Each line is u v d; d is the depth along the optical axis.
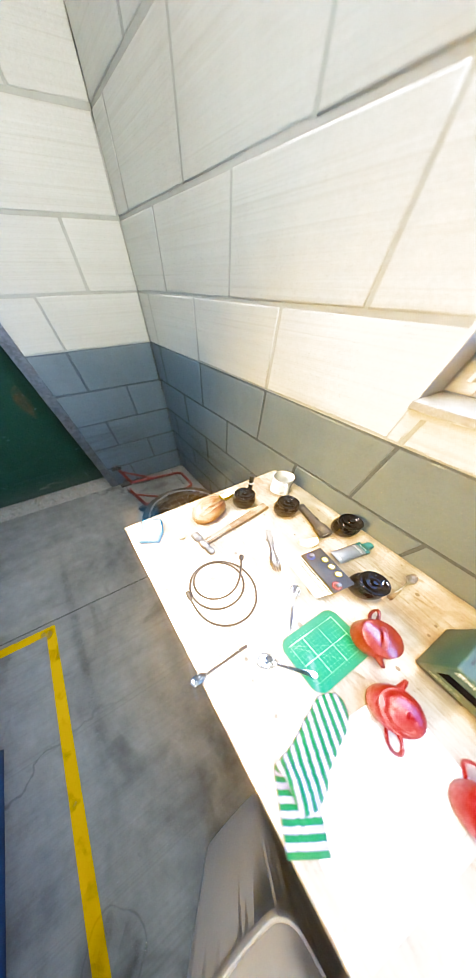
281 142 0.403
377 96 0.301
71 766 0.910
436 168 0.292
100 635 1.241
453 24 0.240
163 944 0.666
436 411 0.403
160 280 0.928
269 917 0.458
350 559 0.639
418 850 0.325
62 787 0.873
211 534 0.726
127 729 0.982
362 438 0.570
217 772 0.894
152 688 1.079
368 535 0.715
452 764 0.381
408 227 0.336
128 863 0.758
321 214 0.408
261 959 0.416
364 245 0.384
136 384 1.494
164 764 0.911
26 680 1.106
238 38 0.378
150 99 0.558
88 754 0.932
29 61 0.647
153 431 1.851
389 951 0.277
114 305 1.138
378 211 0.351
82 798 0.854
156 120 0.574
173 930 0.680
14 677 1.115
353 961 0.274
